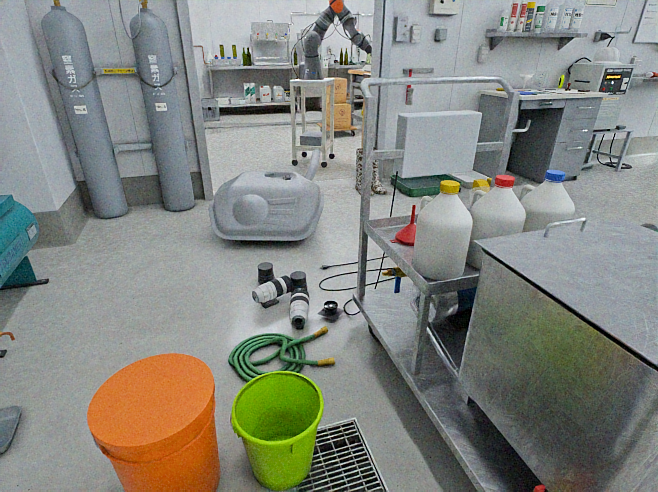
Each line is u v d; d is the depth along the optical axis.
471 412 1.204
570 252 0.970
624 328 0.707
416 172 1.570
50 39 2.487
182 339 1.790
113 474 1.224
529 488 0.997
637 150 4.799
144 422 0.954
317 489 1.184
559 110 3.559
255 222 2.532
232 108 8.146
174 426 0.945
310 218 2.572
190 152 3.279
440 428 1.170
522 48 3.768
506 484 1.006
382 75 3.399
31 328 1.858
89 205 3.215
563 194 1.292
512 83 3.899
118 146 3.061
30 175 2.427
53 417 1.412
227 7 7.366
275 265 2.400
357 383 1.558
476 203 1.302
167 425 0.947
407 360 1.404
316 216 2.627
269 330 1.849
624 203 3.374
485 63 3.722
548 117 3.680
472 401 1.236
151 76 2.721
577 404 0.799
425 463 1.259
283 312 1.974
